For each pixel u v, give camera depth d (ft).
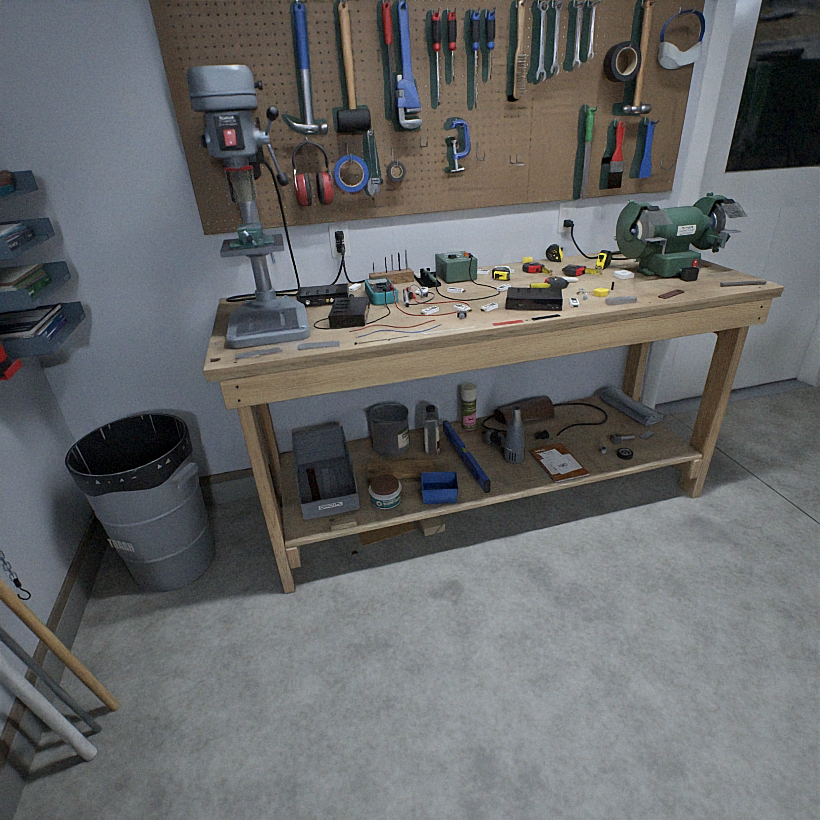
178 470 5.504
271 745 4.491
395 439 6.811
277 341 4.707
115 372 6.173
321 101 5.305
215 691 4.945
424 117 5.620
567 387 8.009
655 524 6.600
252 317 5.068
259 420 6.958
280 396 4.590
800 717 4.456
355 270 6.317
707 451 6.583
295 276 6.170
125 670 5.175
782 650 5.010
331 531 5.754
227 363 4.394
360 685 4.935
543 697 4.746
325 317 5.260
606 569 6.010
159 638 5.486
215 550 6.581
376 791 4.145
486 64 5.519
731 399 9.160
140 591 6.053
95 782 4.282
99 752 4.492
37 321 4.811
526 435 7.221
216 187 5.440
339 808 4.052
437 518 6.721
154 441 6.181
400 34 5.057
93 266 5.573
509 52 5.518
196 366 6.389
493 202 6.259
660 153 6.487
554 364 7.738
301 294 5.543
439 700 4.772
